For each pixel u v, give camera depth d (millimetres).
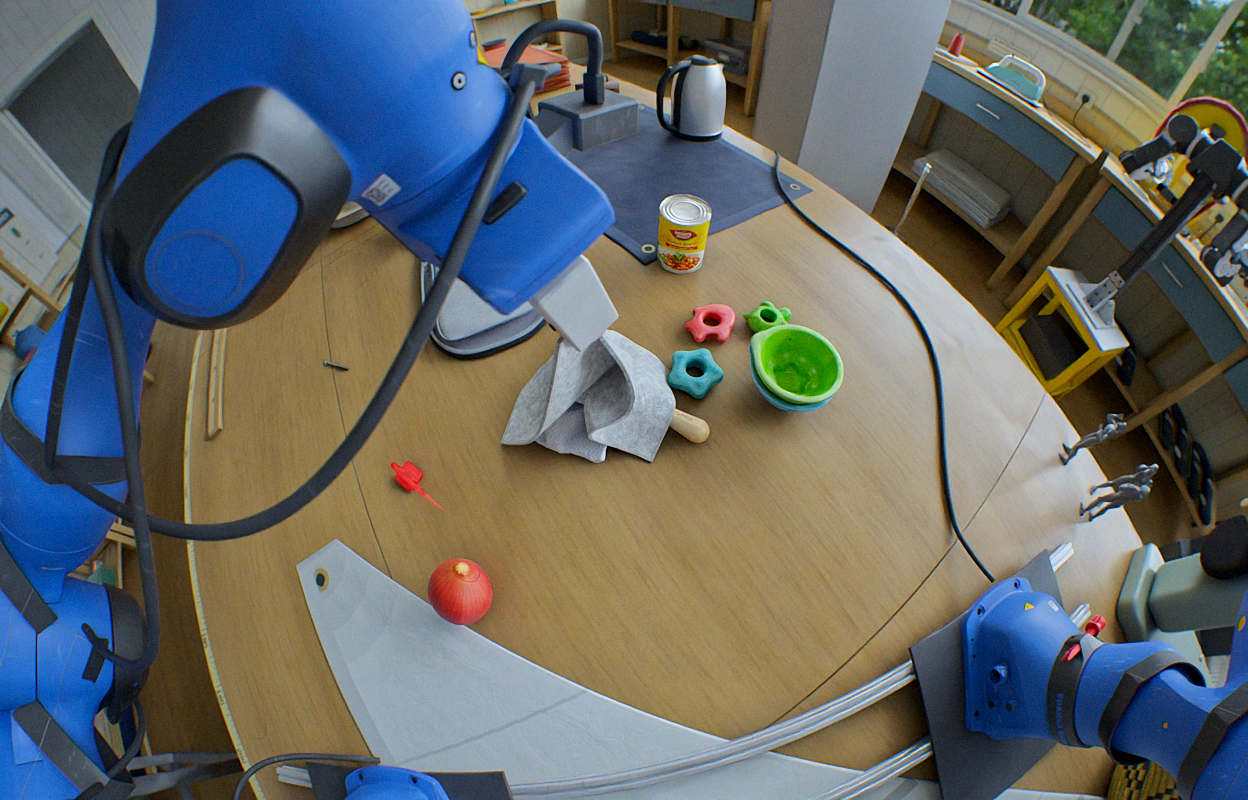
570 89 1046
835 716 322
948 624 348
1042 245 1395
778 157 789
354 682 352
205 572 394
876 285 611
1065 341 1026
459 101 111
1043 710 205
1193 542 495
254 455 491
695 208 546
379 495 465
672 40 2128
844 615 390
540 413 473
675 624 398
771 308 553
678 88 714
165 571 901
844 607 395
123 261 55
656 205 702
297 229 97
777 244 652
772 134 1274
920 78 846
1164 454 803
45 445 54
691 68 672
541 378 506
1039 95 765
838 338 559
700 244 570
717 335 544
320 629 378
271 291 111
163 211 55
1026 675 241
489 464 484
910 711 326
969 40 1027
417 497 464
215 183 64
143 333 131
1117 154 733
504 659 379
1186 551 499
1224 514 639
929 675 323
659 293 599
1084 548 380
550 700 359
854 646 373
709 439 493
